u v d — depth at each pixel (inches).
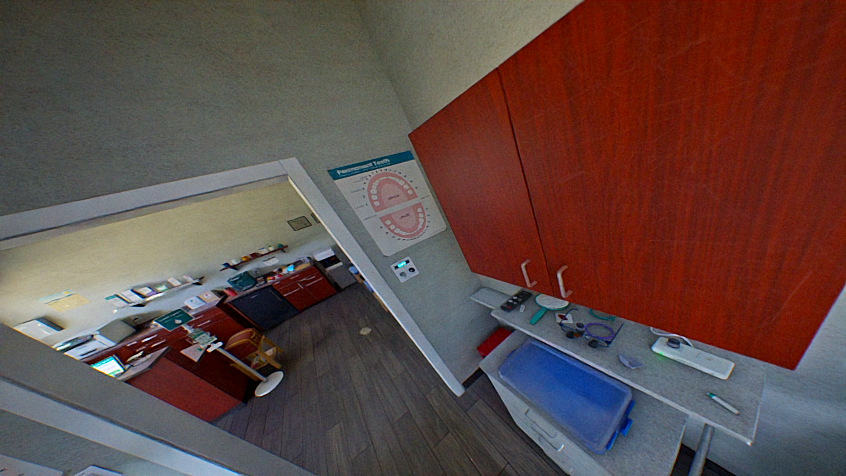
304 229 148.62
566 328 28.15
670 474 33.09
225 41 24.52
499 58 21.37
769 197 8.27
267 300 126.43
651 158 10.03
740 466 29.94
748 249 9.51
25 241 21.57
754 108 7.39
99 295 106.28
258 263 138.10
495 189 18.27
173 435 28.54
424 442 49.87
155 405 29.19
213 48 24.12
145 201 23.10
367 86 33.14
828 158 6.97
